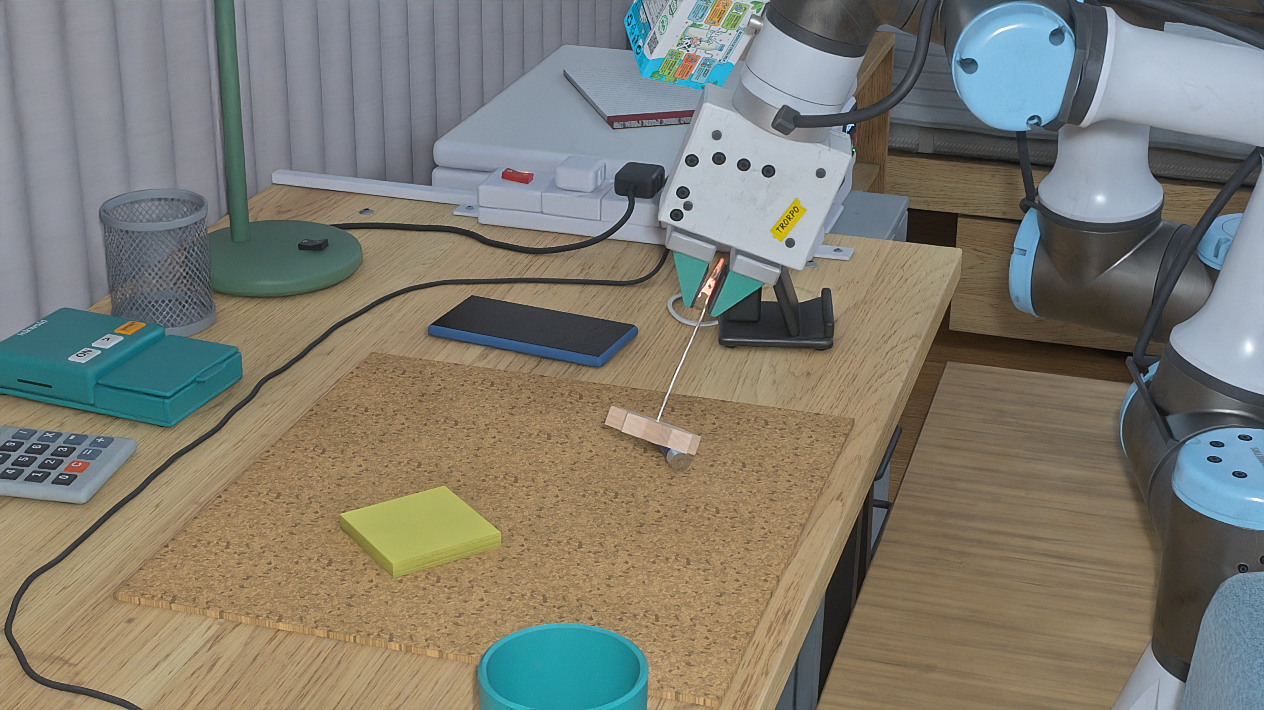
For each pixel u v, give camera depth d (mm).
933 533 1443
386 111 2264
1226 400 1170
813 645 2096
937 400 1652
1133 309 1459
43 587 1222
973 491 1504
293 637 1173
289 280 1648
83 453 1357
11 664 1143
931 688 1258
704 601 1208
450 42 2394
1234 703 787
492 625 1180
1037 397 1660
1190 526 1092
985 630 1322
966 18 1028
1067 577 1388
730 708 1111
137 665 1143
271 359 1540
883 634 1316
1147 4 1085
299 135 2051
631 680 983
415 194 1878
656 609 1199
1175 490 1102
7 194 1549
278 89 1969
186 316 1609
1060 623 1331
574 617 1189
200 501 1326
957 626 1326
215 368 1455
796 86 1138
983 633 1319
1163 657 1134
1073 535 1443
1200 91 1021
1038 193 1483
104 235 1708
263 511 1306
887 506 2305
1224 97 1022
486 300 1630
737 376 1522
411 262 1733
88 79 1653
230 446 1402
